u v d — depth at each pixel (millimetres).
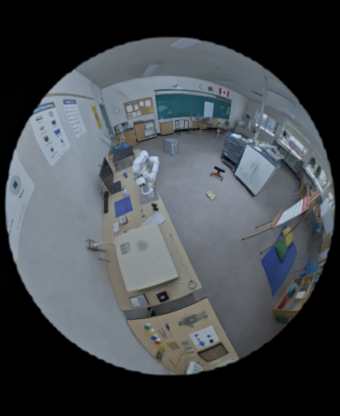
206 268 1261
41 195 229
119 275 672
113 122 2712
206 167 2471
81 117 653
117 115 2552
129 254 594
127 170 1426
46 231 233
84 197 745
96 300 350
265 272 986
